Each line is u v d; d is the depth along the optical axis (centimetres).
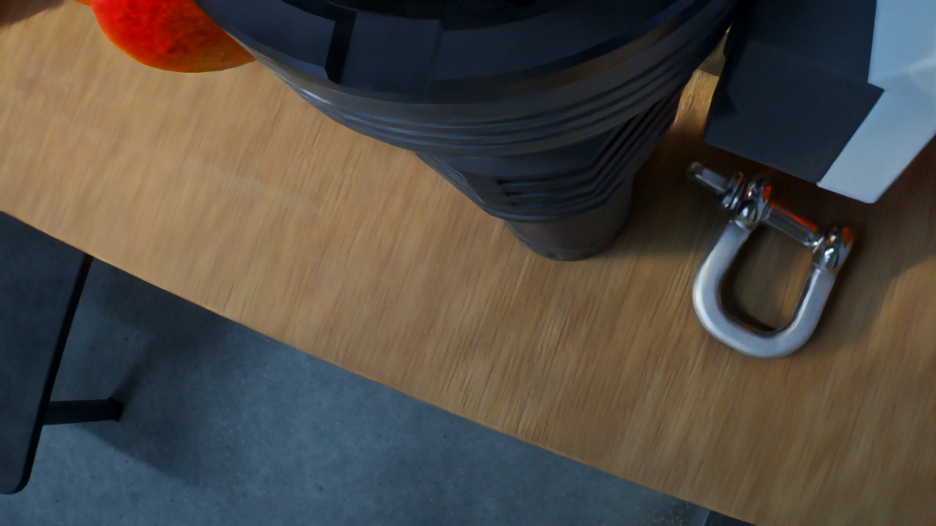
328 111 5.8
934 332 17.6
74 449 125.1
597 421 18.3
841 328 17.9
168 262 19.8
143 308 125.7
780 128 6.1
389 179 19.3
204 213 19.8
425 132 5.6
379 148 19.4
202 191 19.9
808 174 6.5
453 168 8.3
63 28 20.9
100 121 20.4
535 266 18.8
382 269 19.2
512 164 7.8
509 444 117.6
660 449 18.1
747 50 5.4
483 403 18.6
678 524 113.9
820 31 5.4
